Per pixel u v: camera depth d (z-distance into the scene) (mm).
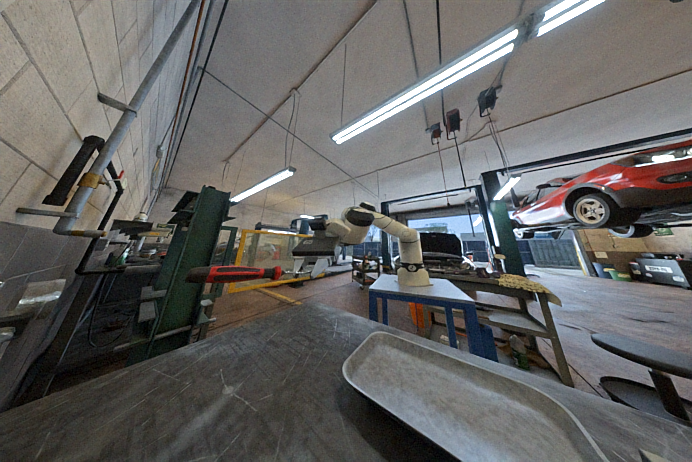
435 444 130
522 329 909
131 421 158
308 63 1862
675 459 136
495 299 2550
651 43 1632
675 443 148
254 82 2089
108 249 1433
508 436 144
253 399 183
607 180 1730
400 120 2666
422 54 1757
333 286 3219
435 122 2696
